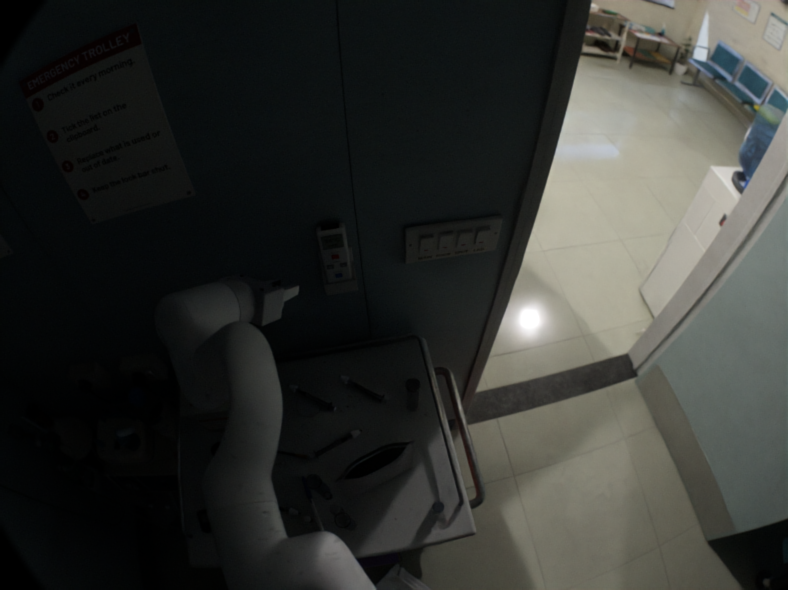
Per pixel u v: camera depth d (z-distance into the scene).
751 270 1.128
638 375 2.002
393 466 0.687
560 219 2.642
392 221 0.736
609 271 2.404
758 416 1.159
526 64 0.524
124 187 0.522
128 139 0.462
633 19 4.177
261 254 0.727
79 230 0.554
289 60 0.455
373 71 0.497
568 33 0.478
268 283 0.627
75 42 0.318
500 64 0.520
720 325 1.332
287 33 0.423
